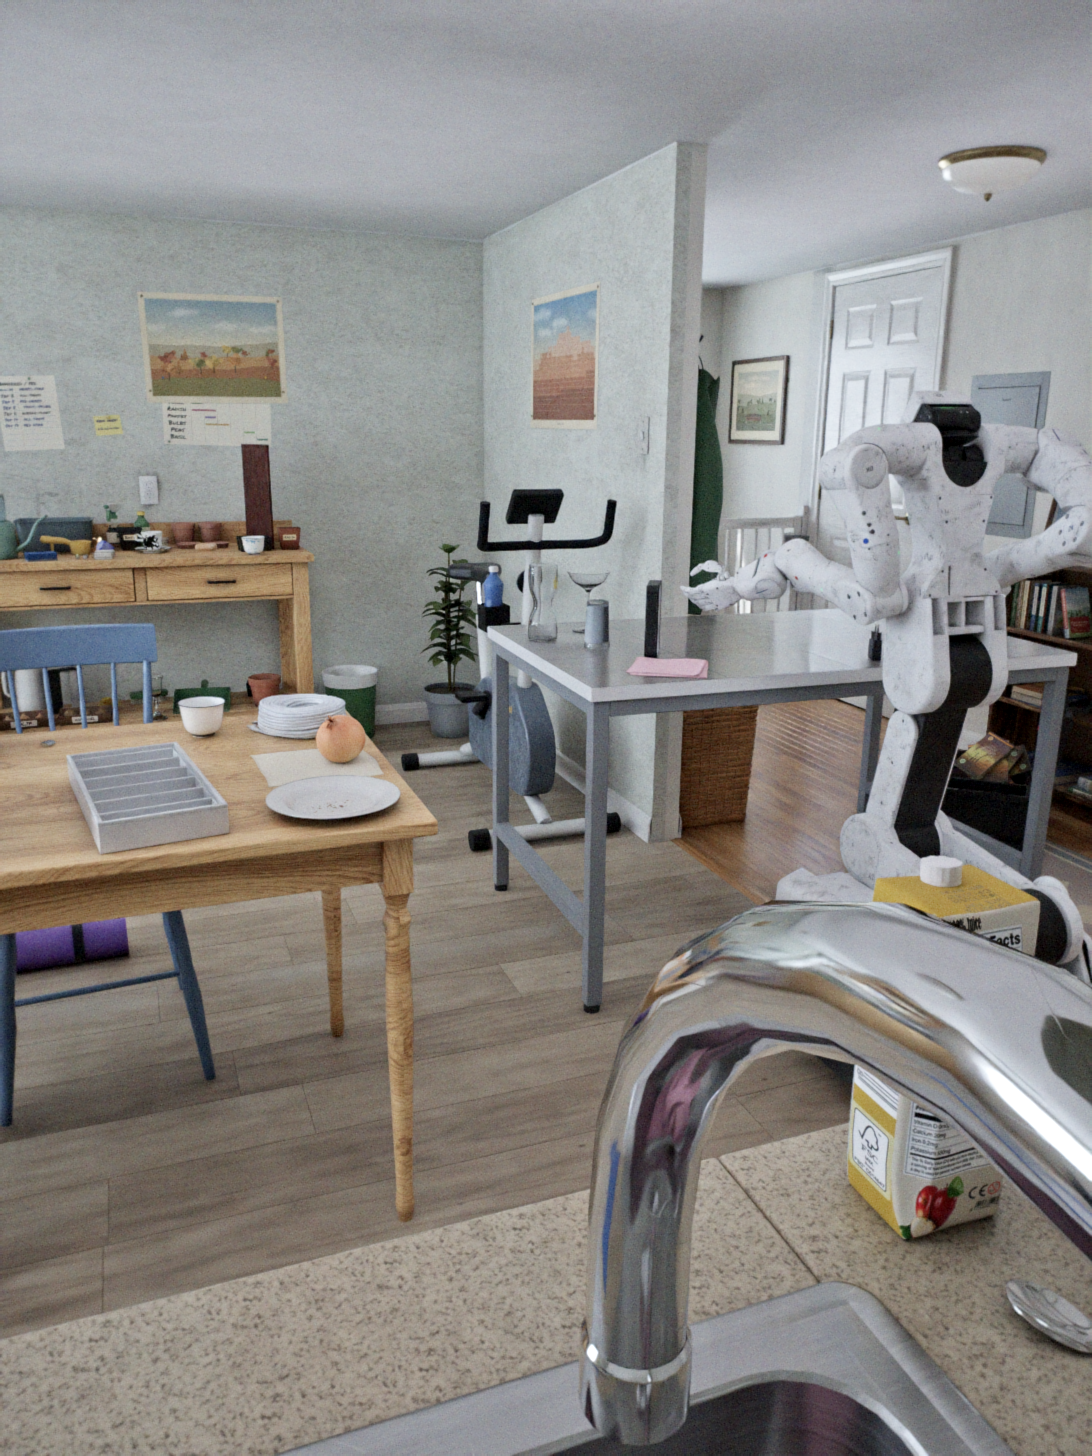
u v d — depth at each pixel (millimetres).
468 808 3957
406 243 4602
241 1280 555
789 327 5712
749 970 162
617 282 3521
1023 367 4276
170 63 2470
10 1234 1851
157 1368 503
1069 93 2624
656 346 3309
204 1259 1799
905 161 3293
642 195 3310
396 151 3232
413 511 4894
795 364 5690
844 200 3851
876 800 2382
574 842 3640
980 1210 595
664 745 3569
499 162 3353
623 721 3768
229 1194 1953
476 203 3962
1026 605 4061
